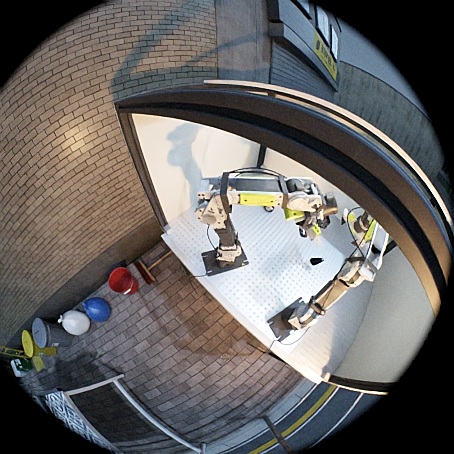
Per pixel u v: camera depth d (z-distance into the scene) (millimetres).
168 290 1488
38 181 515
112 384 755
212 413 635
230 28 484
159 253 1754
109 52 318
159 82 687
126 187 1094
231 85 481
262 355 1030
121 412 505
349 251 691
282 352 443
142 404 654
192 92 116
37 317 789
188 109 144
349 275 300
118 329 1194
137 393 743
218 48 649
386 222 50
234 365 995
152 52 473
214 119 123
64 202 747
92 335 1096
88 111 531
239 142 852
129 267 1645
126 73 505
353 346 334
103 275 1428
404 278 254
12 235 446
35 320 682
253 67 963
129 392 733
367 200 59
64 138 522
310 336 460
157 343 1142
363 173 58
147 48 429
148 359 1026
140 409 519
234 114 113
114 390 707
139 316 1306
